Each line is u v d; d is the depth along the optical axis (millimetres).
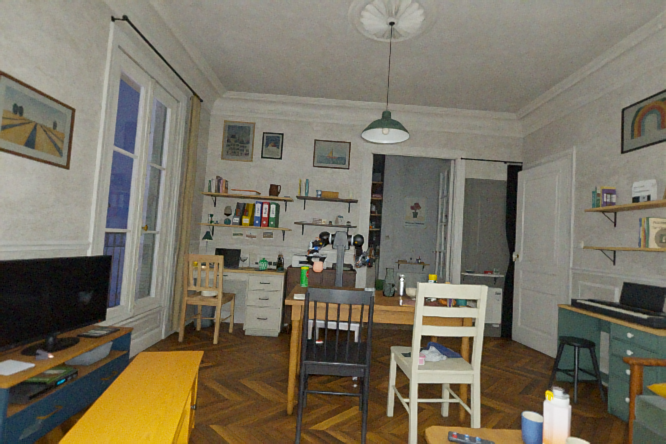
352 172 4654
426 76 3664
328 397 2522
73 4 2165
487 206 4695
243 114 4624
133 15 2722
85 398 1933
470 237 4666
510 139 4755
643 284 2727
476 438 1267
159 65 3239
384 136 2869
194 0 2695
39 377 1719
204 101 4326
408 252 6367
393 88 3995
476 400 1951
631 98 3043
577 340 2883
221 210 4566
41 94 1960
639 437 1779
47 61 2001
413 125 4693
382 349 3751
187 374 1725
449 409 2455
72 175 2249
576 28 2739
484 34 2889
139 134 3057
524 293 4346
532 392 2848
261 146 4627
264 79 3975
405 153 4688
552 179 4025
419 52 3219
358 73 3693
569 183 3771
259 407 2310
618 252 3075
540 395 2797
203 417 2141
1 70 1716
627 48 2873
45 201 2050
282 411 2276
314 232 4596
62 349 1847
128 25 2714
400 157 6448
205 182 4576
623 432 2285
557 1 2460
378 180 6658
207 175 4582
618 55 2973
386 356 3524
